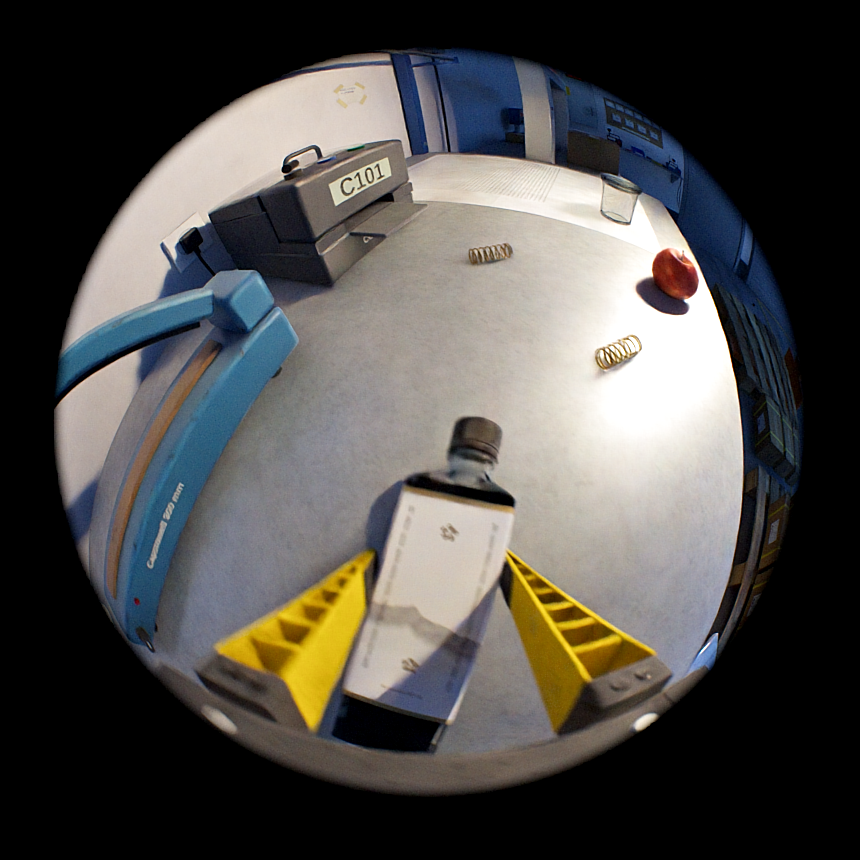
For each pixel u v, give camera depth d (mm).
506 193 443
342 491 215
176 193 232
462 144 933
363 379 261
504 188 459
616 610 147
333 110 383
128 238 190
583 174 541
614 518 179
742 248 1190
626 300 277
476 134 980
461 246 350
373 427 237
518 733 110
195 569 190
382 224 302
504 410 230
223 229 307
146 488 167
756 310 1297
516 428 222
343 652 83
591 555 170
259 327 232
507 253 333
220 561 194
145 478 172
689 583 139
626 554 165
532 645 80
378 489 213
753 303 1312
